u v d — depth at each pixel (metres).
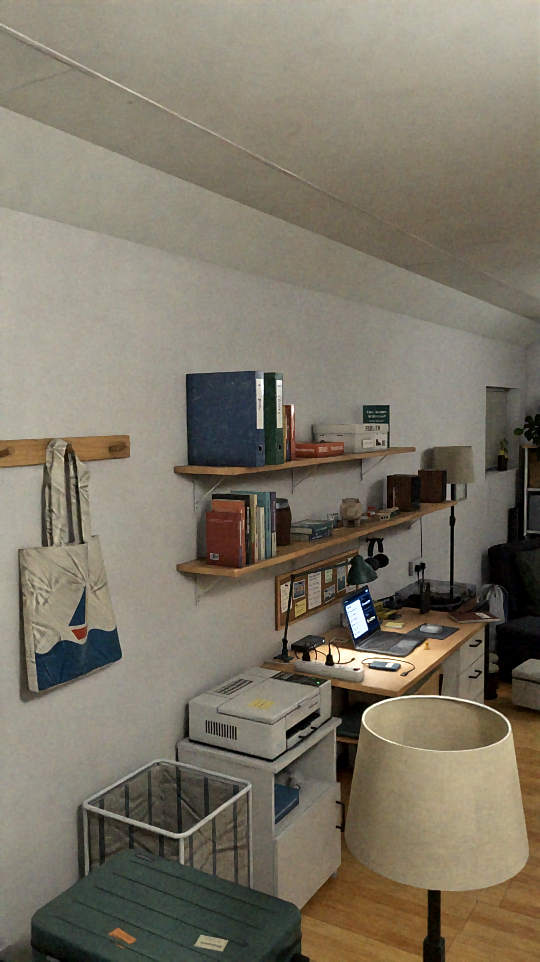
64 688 2.315
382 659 3.278
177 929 1.689
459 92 1.756
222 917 1.728
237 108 1.833
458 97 1.784
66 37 1.480
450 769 1.185
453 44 1.526
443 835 1.180
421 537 4.771
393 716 1.422
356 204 2.690
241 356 3.057
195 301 2.793
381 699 3.812
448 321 5.022
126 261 2.479
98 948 1.632
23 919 2.211
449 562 5.306
